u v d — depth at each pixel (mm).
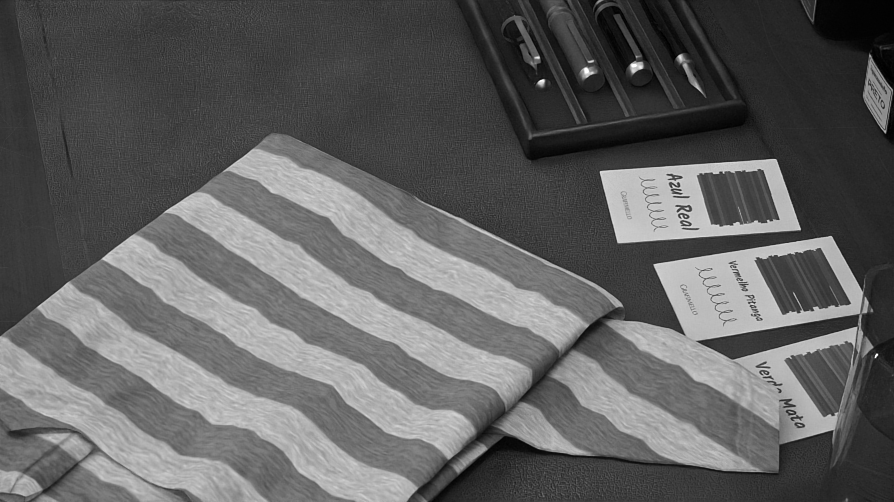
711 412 976
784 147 1126
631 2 1211
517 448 969
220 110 1149
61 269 1057
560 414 979
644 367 999
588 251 1066
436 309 1019
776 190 1099
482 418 954
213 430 966
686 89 1153
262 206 1063
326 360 993
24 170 1113
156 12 1214
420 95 1158
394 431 960
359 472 940
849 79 1169
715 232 1075
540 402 979
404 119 1143
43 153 1122
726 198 1094
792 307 1035
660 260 1061
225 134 1134
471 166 1115
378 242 1053
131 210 1089
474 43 1193
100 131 1136
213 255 1041
